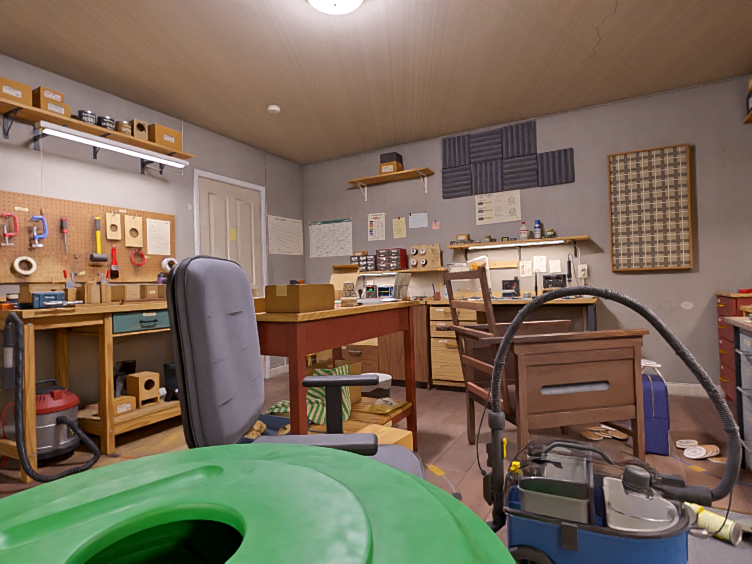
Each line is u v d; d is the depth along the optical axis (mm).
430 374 3863
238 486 443
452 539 356
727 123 3289
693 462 2189
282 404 2107
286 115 3725
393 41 2644
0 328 2334
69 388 2912
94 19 2342
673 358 3453
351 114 3748
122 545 563
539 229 3848
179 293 897
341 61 2860
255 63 2851
